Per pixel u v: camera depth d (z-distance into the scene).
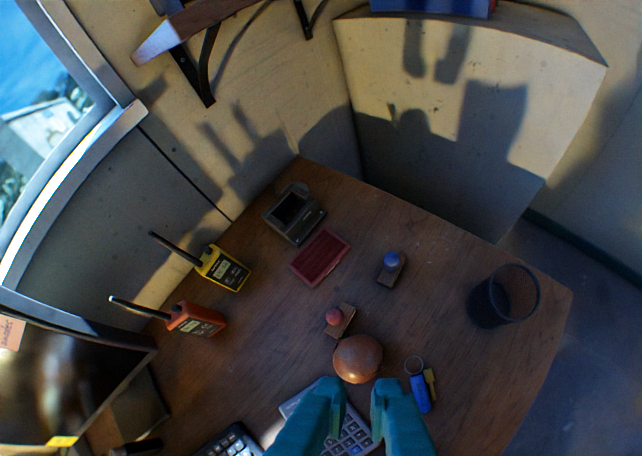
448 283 0.340
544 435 0.401
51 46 0.203
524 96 0.310
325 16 0.462
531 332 0.243
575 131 0.262
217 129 0.426
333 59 0.556
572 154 0.558
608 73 0.275
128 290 0.405
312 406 0.146
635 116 0.259
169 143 0.365
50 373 0.163
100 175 0.289
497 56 0.296
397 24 0.386
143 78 0.277
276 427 0.285
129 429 0.299
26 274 0.217
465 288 0.325
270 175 0.594
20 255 0.189
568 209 0.708
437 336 0.301
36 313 0.147
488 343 0.265
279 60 0.446
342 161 0.820
